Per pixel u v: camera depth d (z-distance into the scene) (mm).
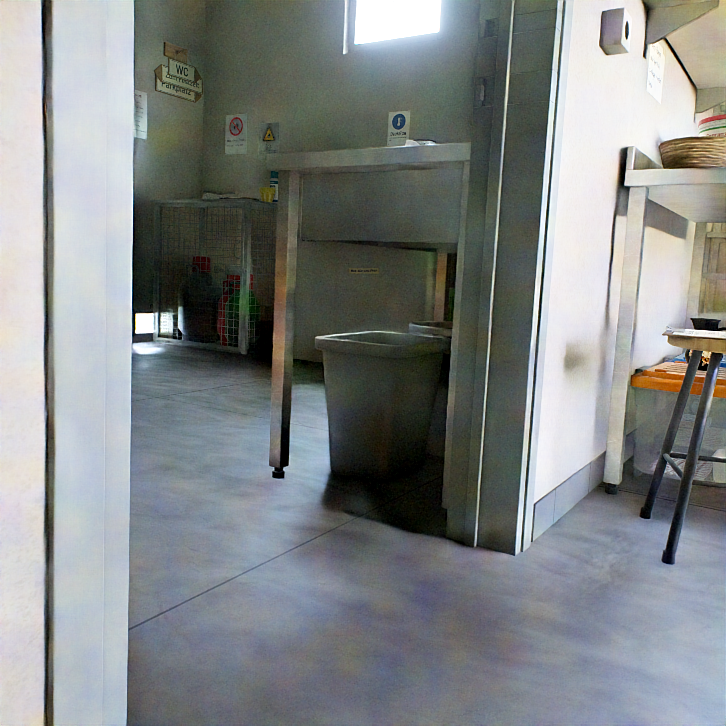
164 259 5010
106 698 606
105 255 552
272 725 896
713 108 2939
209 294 4919
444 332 2193
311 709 931
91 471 561
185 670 1006
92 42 523
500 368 1457
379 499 1792
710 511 1827
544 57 1364
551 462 1630
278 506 1704
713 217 2577
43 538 543
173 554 1399
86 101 524
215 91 5099
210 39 5087
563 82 1399
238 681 986
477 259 1466
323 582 1306
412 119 4281
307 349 4056
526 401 1433
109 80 546
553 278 1506
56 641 551
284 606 1207
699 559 1505
